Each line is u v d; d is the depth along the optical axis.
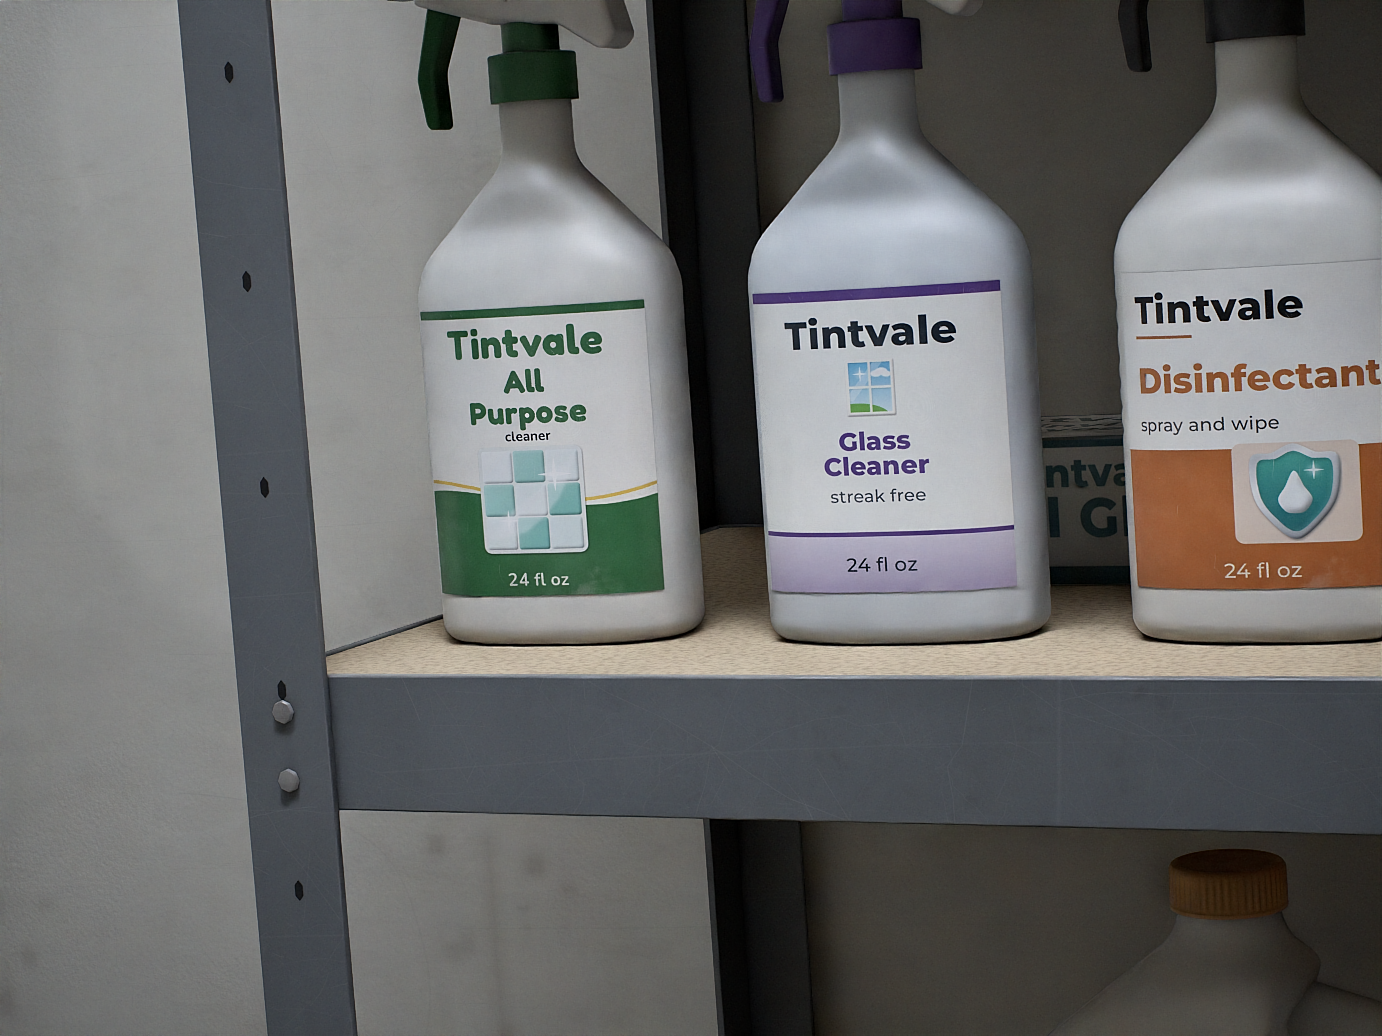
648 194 1.524
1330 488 1.008
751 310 1.098
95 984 1.731
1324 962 1.431
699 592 1.145
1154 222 1.025
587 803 1.062
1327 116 1.378
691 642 1.125
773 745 1.030
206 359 1.645
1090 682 0.980
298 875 1.112
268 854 1.116
